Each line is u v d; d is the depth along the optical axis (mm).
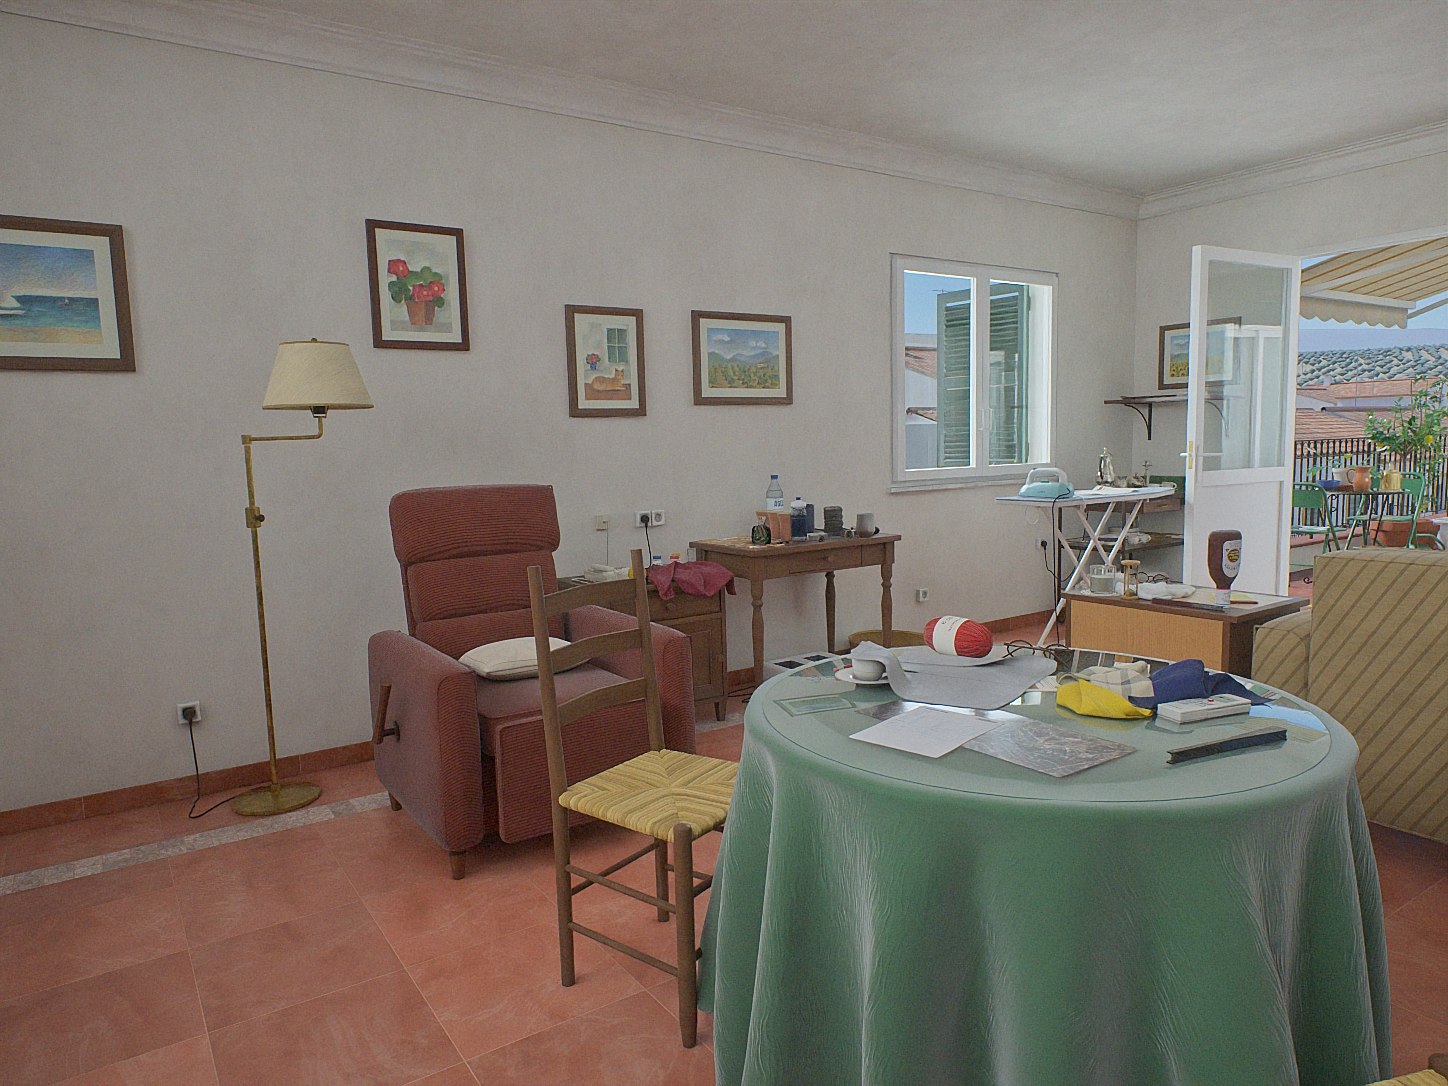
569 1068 1781
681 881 1787
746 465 4469
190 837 2906
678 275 4182
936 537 5233
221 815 3076
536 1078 1755
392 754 2818
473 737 2506
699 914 2347
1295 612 3003
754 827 1511
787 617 4681
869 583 4975
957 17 3287
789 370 4540
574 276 3905
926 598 5179
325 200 3350
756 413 4478
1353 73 3915
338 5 3072
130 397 3068
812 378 4653
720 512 4406
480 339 3703
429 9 3118
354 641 3523
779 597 4643
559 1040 1865
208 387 3191
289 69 3254
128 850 2823
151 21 2998
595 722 2658
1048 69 3781
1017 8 3230
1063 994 1113
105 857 2778
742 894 1530
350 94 3369
